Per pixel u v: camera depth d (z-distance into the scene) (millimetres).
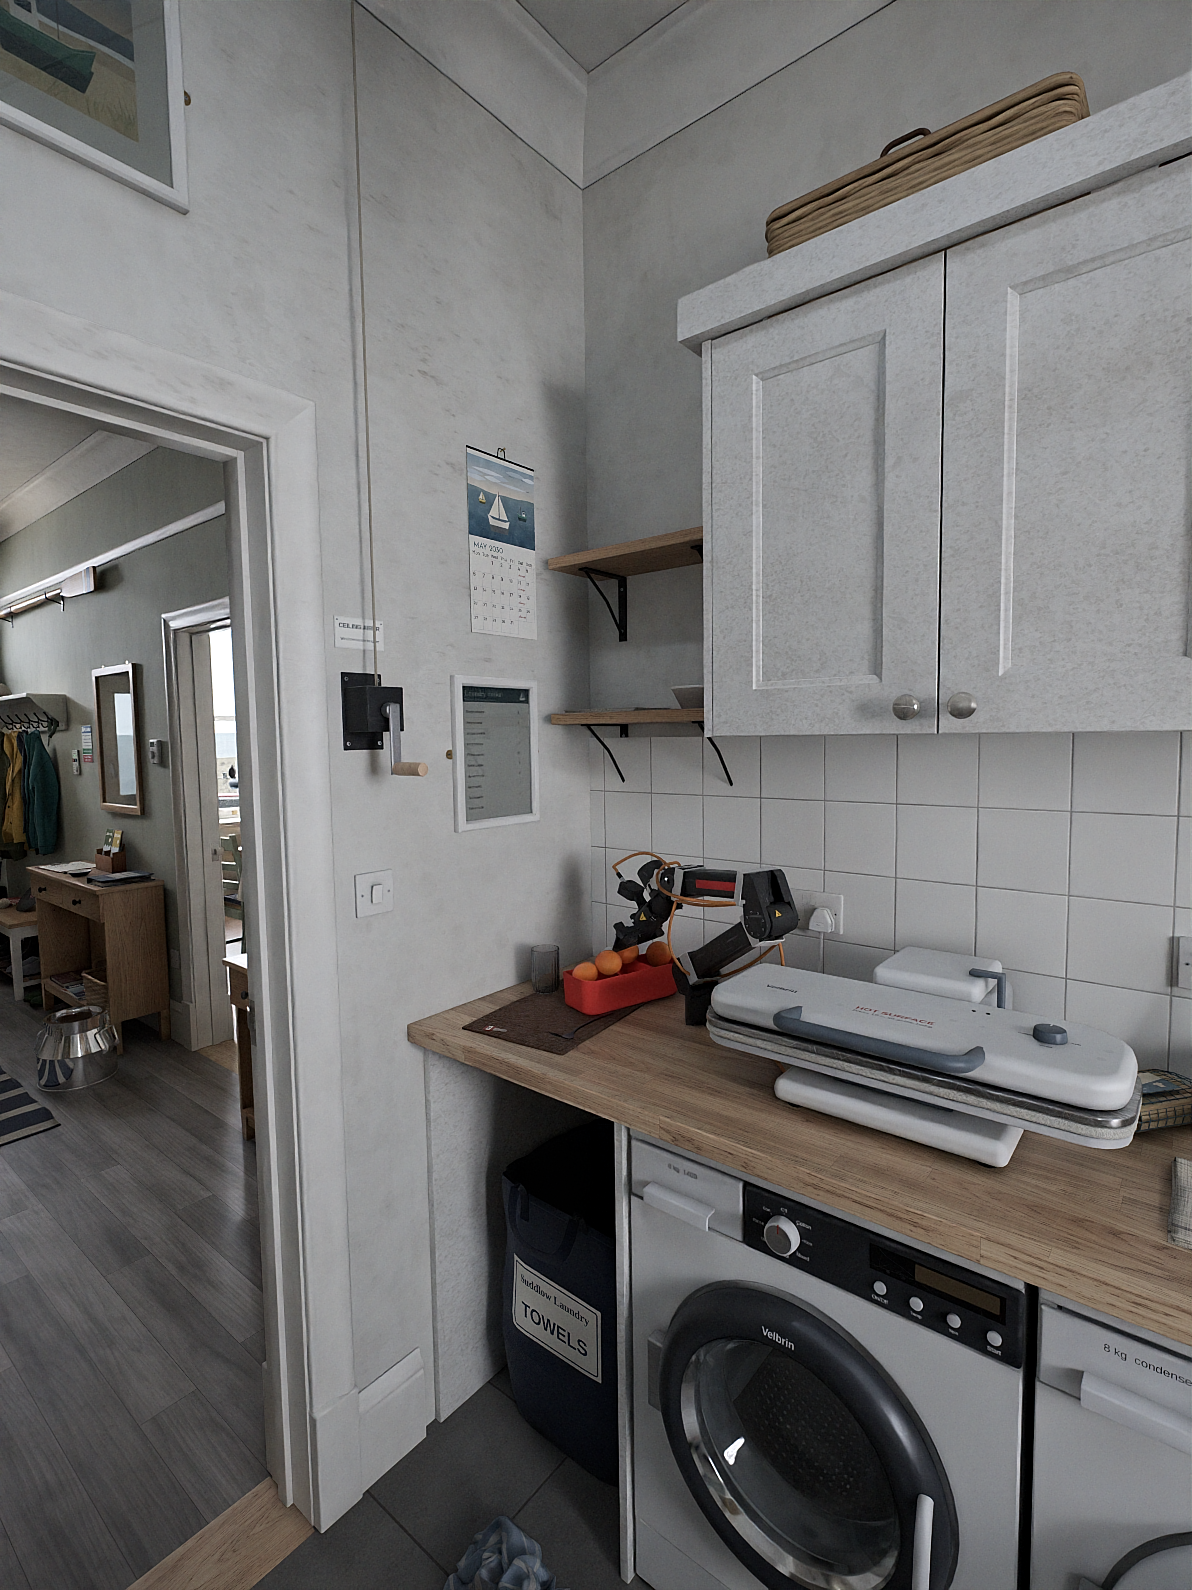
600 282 1921
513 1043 1490
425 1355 1669
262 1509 1496
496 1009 1677
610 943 2030
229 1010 3854
